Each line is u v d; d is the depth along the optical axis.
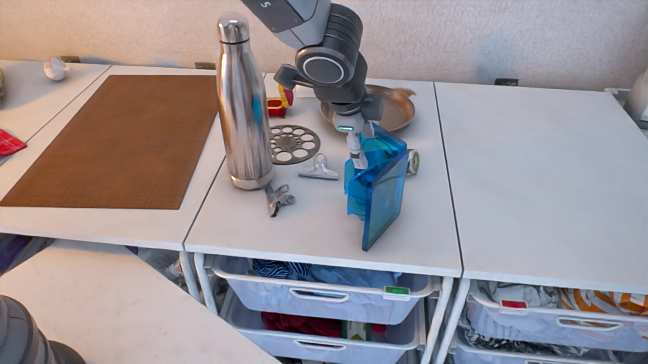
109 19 1.249
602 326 0.718
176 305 0.688
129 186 0.799
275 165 0.849
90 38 1.294
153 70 1.173
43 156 0.871
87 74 1.157
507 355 0.789
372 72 1.251
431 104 1.027
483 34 1.145
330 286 0.713
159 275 0.733
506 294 0.747
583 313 0.671
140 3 1.208
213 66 1.300
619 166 0.843
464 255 0.673
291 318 0.889
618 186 0.797
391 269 0.669
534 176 0.820
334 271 0.817
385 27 1.167
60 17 1.263
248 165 0.746
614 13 1.072
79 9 1.241
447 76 1.230
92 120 0.975
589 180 0.811
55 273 0.736
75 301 0.693
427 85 1.100
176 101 1.039
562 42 1.132
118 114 0.994
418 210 0.750
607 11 1.071
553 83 1.204
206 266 0.734
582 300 0.724
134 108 1.014
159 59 1.310
